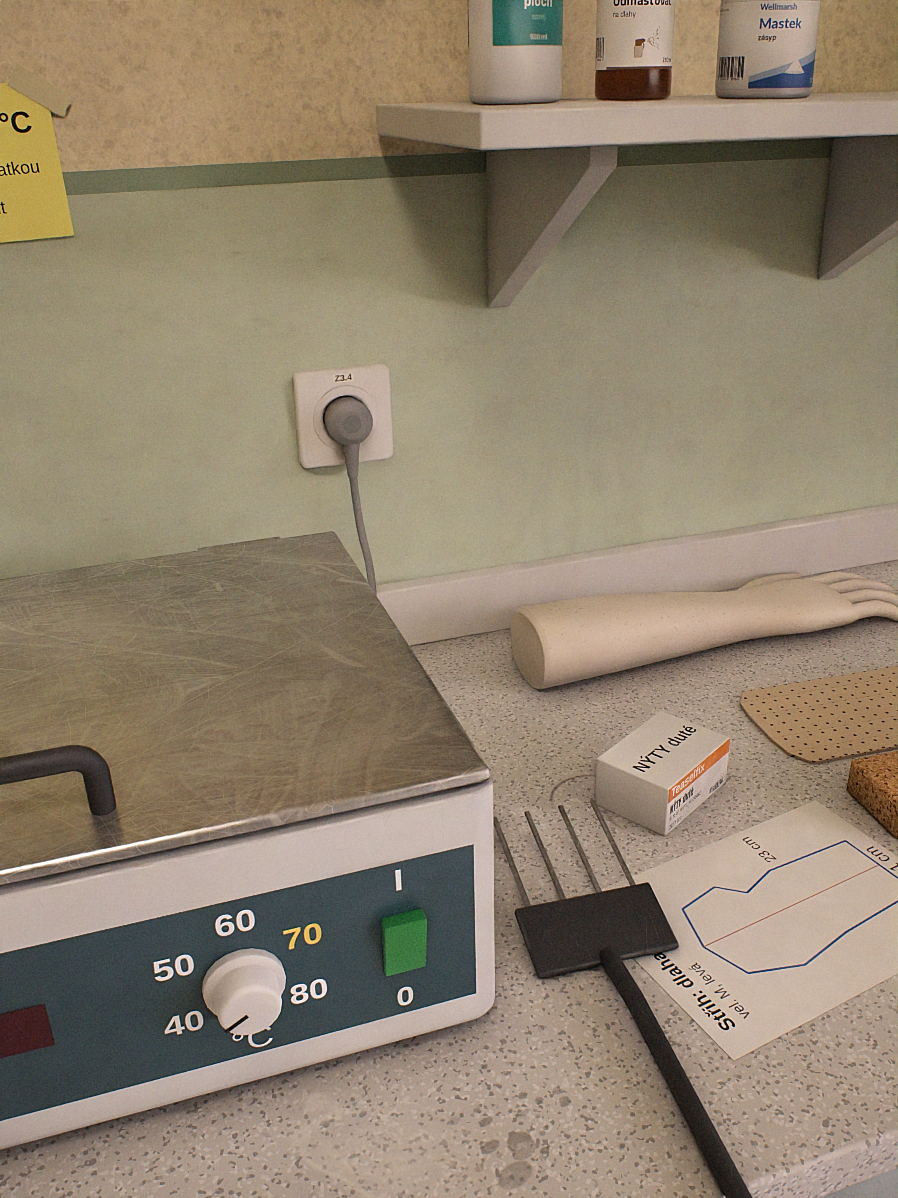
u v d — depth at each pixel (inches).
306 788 20.65
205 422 35.54
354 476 36.83
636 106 26.39
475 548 40.68
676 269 38.77
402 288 35.86
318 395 36.01
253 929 20.71
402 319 36.28
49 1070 20.50
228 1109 22.42
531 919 26.46
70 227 31.84
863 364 43.03
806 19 29.55
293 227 33.97
